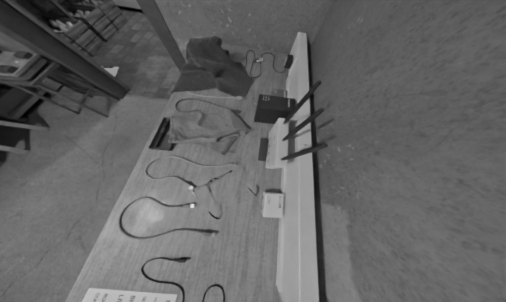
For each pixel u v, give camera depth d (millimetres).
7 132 1044
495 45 122
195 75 509
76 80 950
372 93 241
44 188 926
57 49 811
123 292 269
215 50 453
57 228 850
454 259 124
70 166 997
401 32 208
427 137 157
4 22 634
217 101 482
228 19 528
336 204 282
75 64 901
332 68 388
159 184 355
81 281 270
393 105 201
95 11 1389
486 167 116
